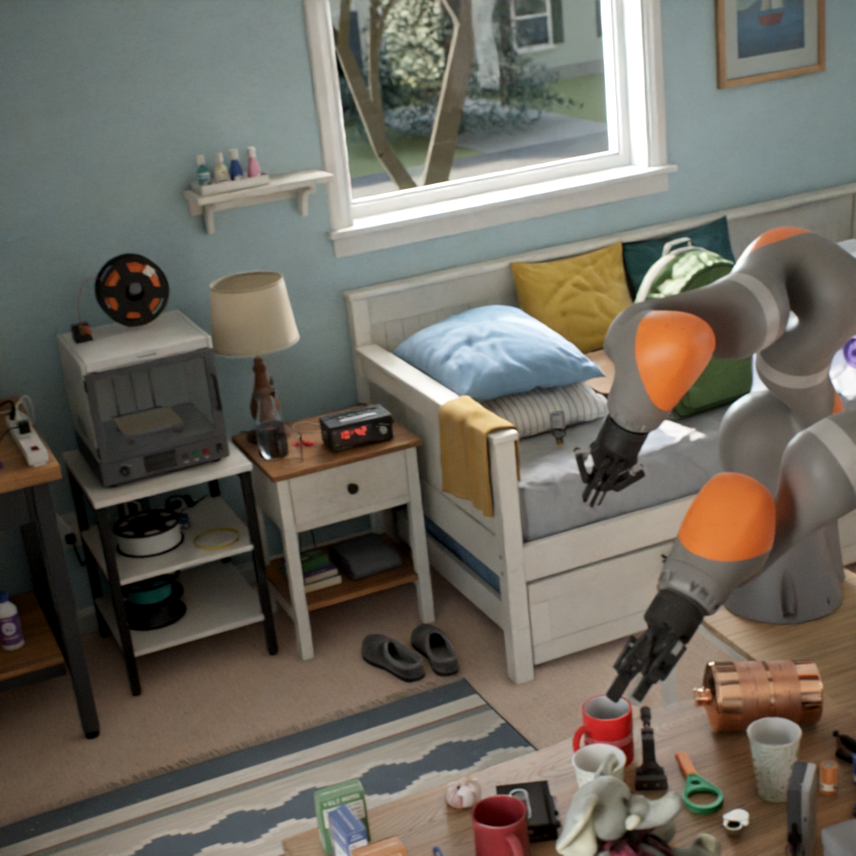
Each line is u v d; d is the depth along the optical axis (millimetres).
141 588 4295
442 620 4476
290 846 2261
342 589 4367
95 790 3805
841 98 5231
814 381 2655
